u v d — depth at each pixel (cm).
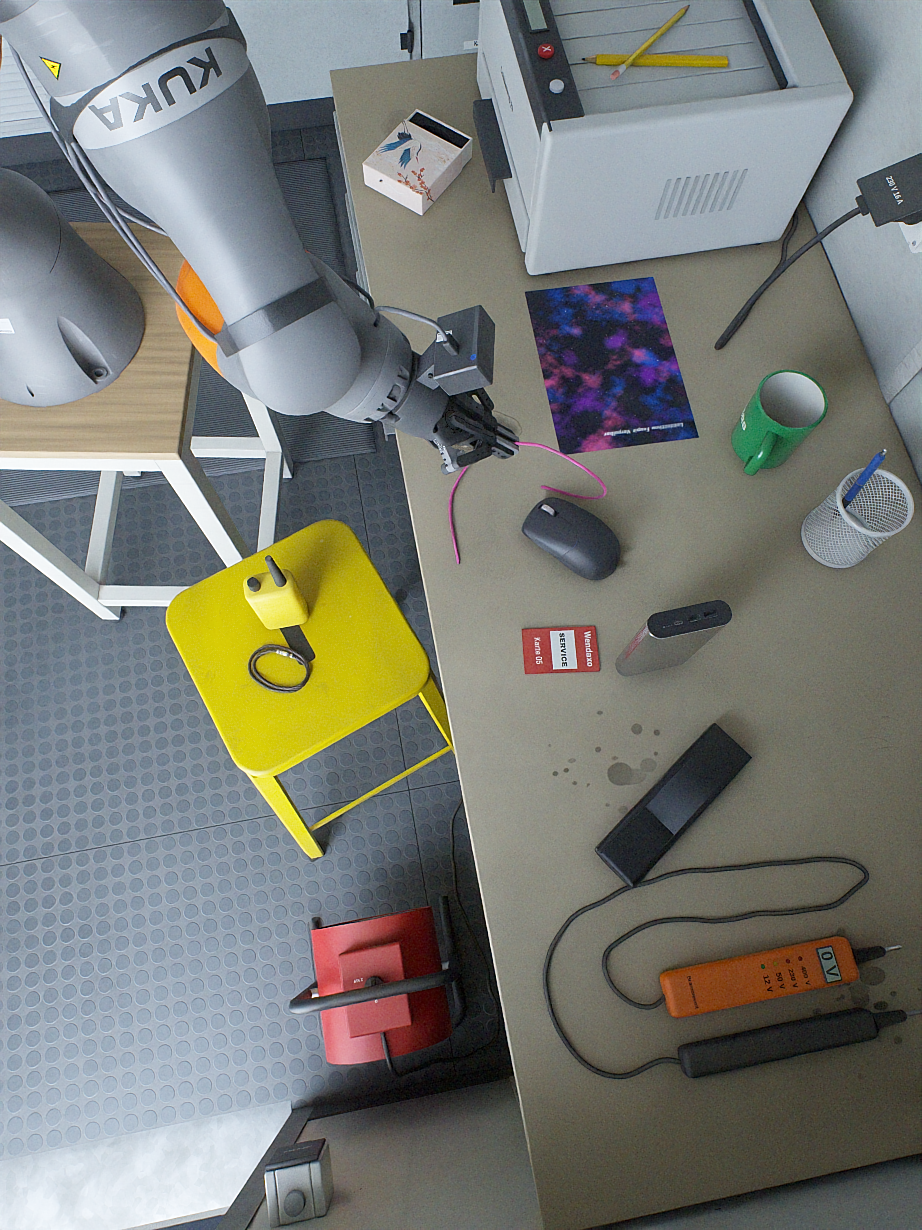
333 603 103.3
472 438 84.3
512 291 107.1
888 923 82.3
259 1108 141.7
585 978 80.3
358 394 72.0
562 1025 79.0
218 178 55.1
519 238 106.8
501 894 82.8
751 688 90.1
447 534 95.6
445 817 158.1
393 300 106.4
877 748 88.1
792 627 92.4
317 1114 135.4
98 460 104.4
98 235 113.3
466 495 97.3
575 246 103.0
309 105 209.0
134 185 55.5
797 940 81.7
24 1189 137.2
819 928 82.1
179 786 159.4
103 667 167.0
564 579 94.0
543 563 94.6
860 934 82.0
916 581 94.4
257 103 56.2
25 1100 141.7
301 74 197.8
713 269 108.6
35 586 172.5
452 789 159.9
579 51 95.0
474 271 108.0
